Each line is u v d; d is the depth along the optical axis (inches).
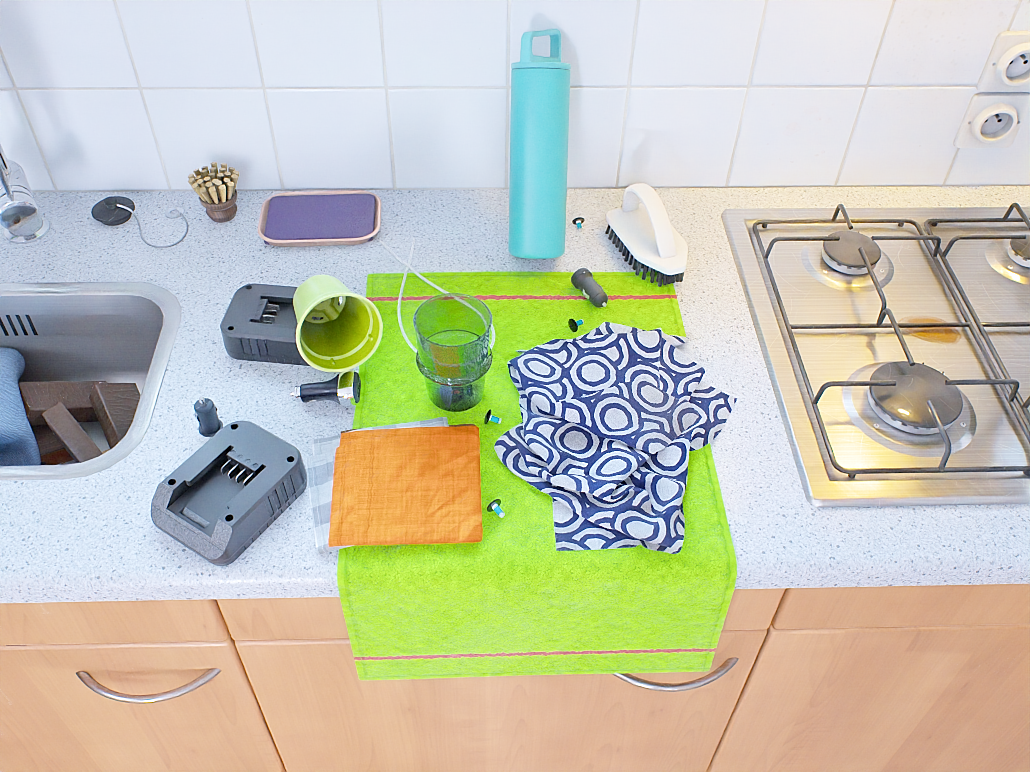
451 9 44.27
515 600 36.13
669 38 45.63
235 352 42.11
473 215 50.03
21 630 39.84
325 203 49.73
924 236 46.48
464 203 50.74
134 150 49.26
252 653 41.90
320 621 40.04
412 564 35.21
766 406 41.06
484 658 39.40
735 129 49.40
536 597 36.03
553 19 44.76
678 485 36.93
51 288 45.55
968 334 44.15
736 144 50.13
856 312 45.08
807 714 48.35
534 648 38.93
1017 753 52.98
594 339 42.07
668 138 49.68
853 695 46.87
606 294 44.58
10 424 43.52
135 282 45.89
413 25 44.78
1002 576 36.36
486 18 44.64
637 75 47.00
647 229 47.23
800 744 51.14
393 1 43.90
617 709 47.24
